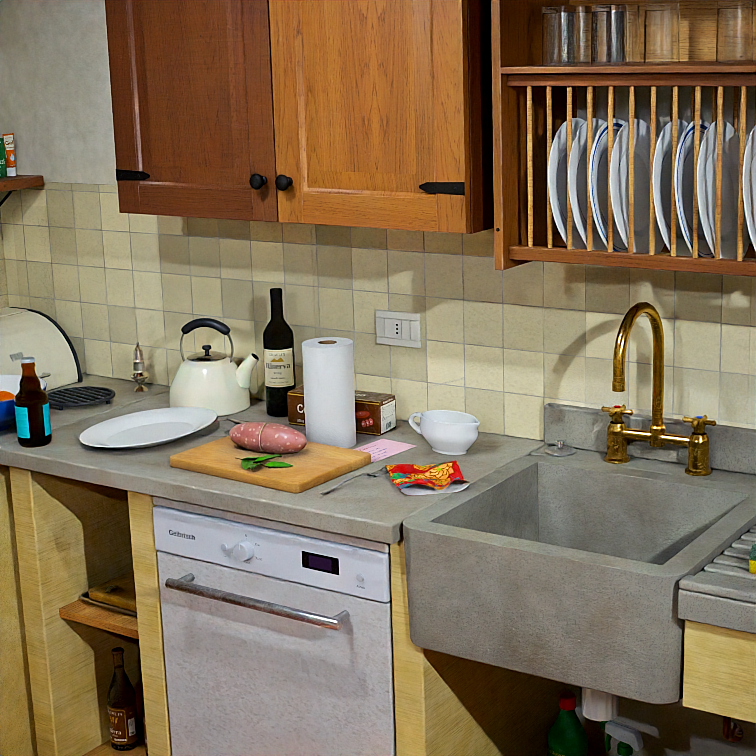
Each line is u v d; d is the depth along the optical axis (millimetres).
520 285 3136
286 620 2920
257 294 3554
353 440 3191
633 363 3024
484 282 3185
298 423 3369
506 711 3064
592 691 2834
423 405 3346
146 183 3239
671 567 2431
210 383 3463
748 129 2790
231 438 3115
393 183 2875
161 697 3182
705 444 2900
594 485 2975
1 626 3387
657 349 2915
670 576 2395
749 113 2782
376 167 2884
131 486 3049
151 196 3235
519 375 3185
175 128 3155
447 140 2778
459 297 3229
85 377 3914
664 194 2666
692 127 2642
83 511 3427
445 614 2665
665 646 2429
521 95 2793
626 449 3016
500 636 2607
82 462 3136
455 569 2628
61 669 3420
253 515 2872
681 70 2520
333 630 2855
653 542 2924
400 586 2740
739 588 2332
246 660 3008
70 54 3747
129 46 3179
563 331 3101
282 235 3471
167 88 3144
